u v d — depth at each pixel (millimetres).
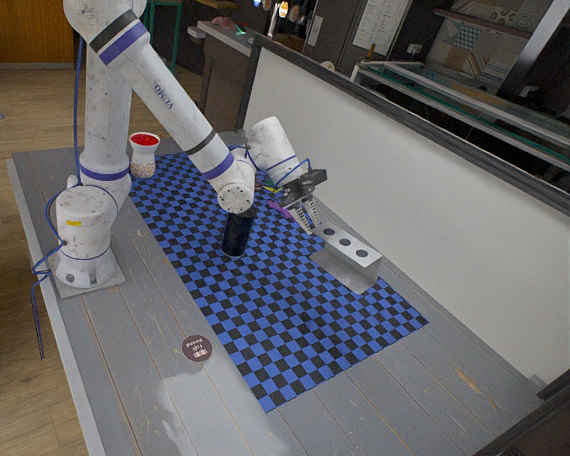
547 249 1167
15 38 4504
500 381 1251
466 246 1371
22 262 2324
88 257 1199
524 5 3349
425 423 1090
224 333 1219
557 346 1190
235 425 998
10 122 3639
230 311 1293
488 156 1234
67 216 1102
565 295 1150
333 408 1080
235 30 2833
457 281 1421
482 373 1264
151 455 909
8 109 3838
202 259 1468
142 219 1596
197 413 1006
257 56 2136
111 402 991
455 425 1101
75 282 1230
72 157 1877
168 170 1929
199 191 1828
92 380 1028
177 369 1096
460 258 1397
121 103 1108
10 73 4563
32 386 1758
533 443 1504
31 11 4427
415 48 3832
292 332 1266
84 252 1182
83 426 937
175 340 1170
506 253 1265
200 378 1086
